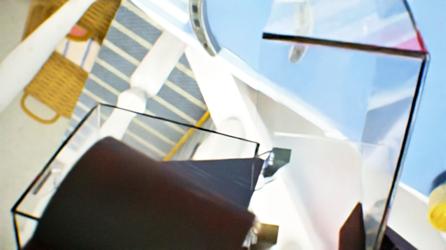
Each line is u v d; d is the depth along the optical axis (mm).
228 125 539
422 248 585
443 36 414
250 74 515
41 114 1332
